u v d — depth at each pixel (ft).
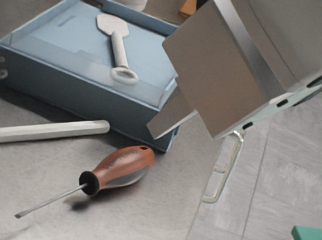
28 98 2.023
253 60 1.083
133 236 1.625
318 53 0.911
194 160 2.008
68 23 2.410
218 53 1.109
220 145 2.134
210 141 2.134
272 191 8.246
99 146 1.918
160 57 2.393
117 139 1.978
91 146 1.905
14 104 1.970
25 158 1.760
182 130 2.140
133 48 2.390
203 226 7.222
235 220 7.491
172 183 1.870
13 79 2.029
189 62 1.159
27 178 1.691
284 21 0.910
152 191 1.809
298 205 8.149
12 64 2.011
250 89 1.084
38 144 1.833
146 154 1.800
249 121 1.167
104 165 1.707
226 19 1.088
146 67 2.288
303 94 1.210
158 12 2.981
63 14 2.467
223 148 8.786
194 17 1.123
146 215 1.711
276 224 7.661
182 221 1.735
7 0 2.608
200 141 2.115
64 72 1.978
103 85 2.088
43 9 2.633
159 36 2.557
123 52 2.245
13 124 1.879
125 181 1.733
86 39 2.337
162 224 1.699
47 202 1.556
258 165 8.685
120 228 1.636
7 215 1.548
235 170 8.407
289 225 7.721
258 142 9.218
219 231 7.229
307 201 8.290
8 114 1.914
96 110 1.996
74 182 1.738
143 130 1.982
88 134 1.941
